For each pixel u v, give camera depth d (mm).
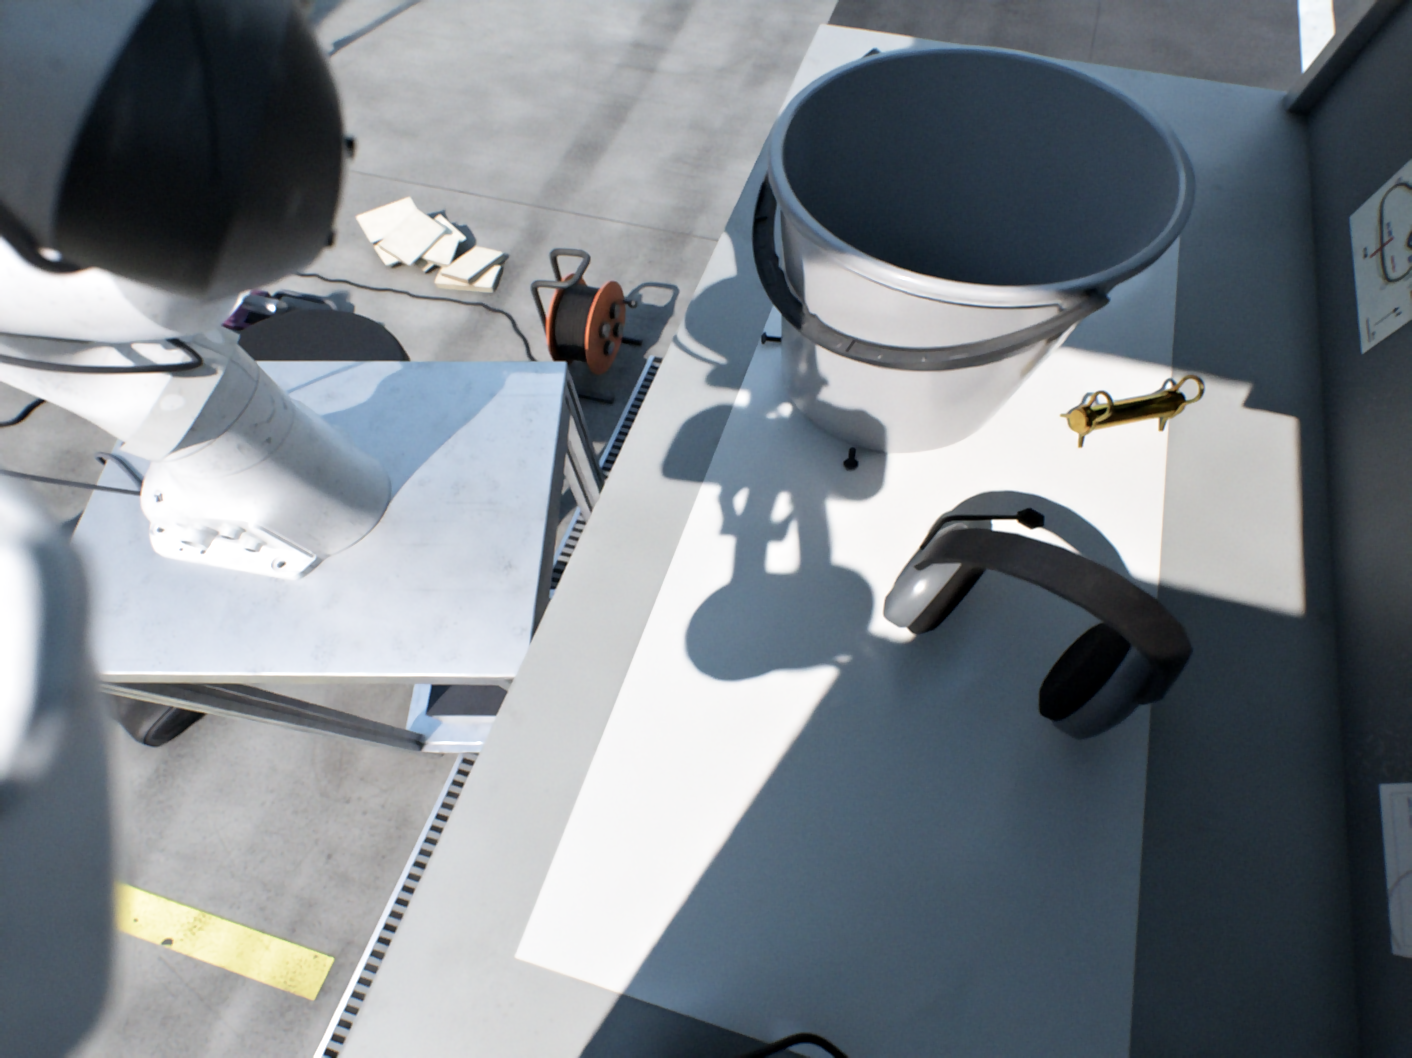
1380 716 499
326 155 188
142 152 158
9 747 68
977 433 648
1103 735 526
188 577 641
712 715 536
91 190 161
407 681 634
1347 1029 446
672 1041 447
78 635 72
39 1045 78
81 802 82
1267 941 467
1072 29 2631
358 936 1339
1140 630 370
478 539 655
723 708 538
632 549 601
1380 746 491
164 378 451
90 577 74
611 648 562
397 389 733
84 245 174
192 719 1509
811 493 621
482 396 728
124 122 154
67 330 357
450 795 1448
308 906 1362
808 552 596
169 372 452
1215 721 531
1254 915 474
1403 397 567
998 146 557
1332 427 637
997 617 568
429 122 2427
